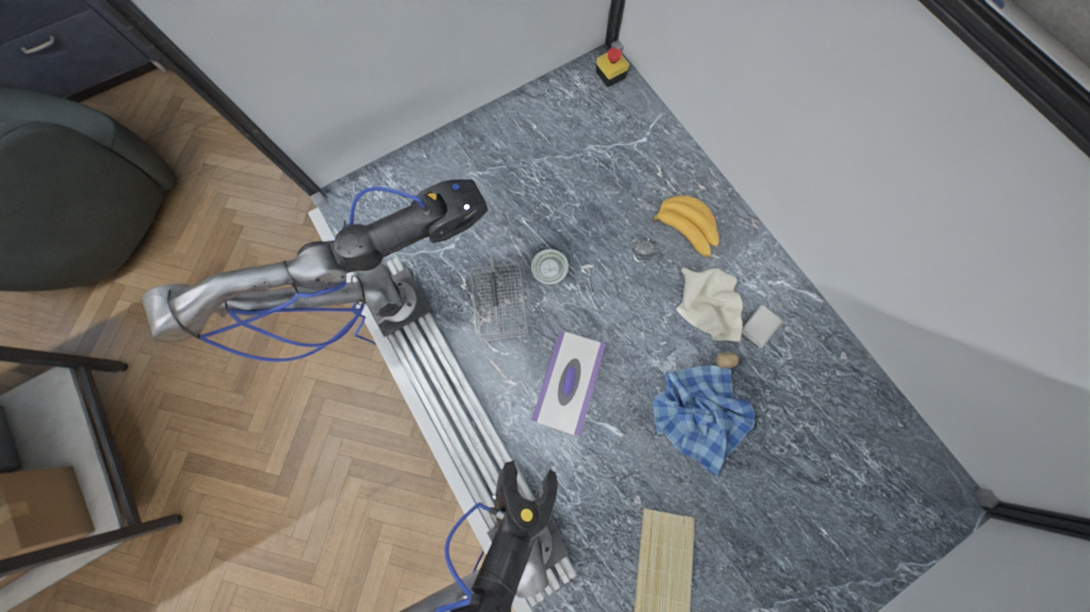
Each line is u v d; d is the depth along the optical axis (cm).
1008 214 64.2
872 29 67.1
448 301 107.1
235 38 74.7
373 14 84.1
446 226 75.5
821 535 93.4
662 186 115.9
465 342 104.4
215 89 77.3
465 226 79.0
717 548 92.6
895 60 66.5
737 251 111.0
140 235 196.2
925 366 91.8
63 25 190.4
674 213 104.5
